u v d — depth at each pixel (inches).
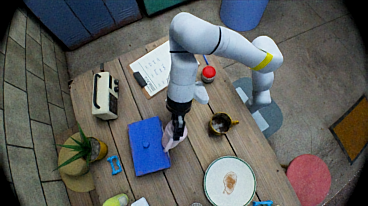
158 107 30.41
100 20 64.86
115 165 27.66
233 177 25.99
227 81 31.27
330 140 53.93
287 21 70.41
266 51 19.78
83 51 70.95
